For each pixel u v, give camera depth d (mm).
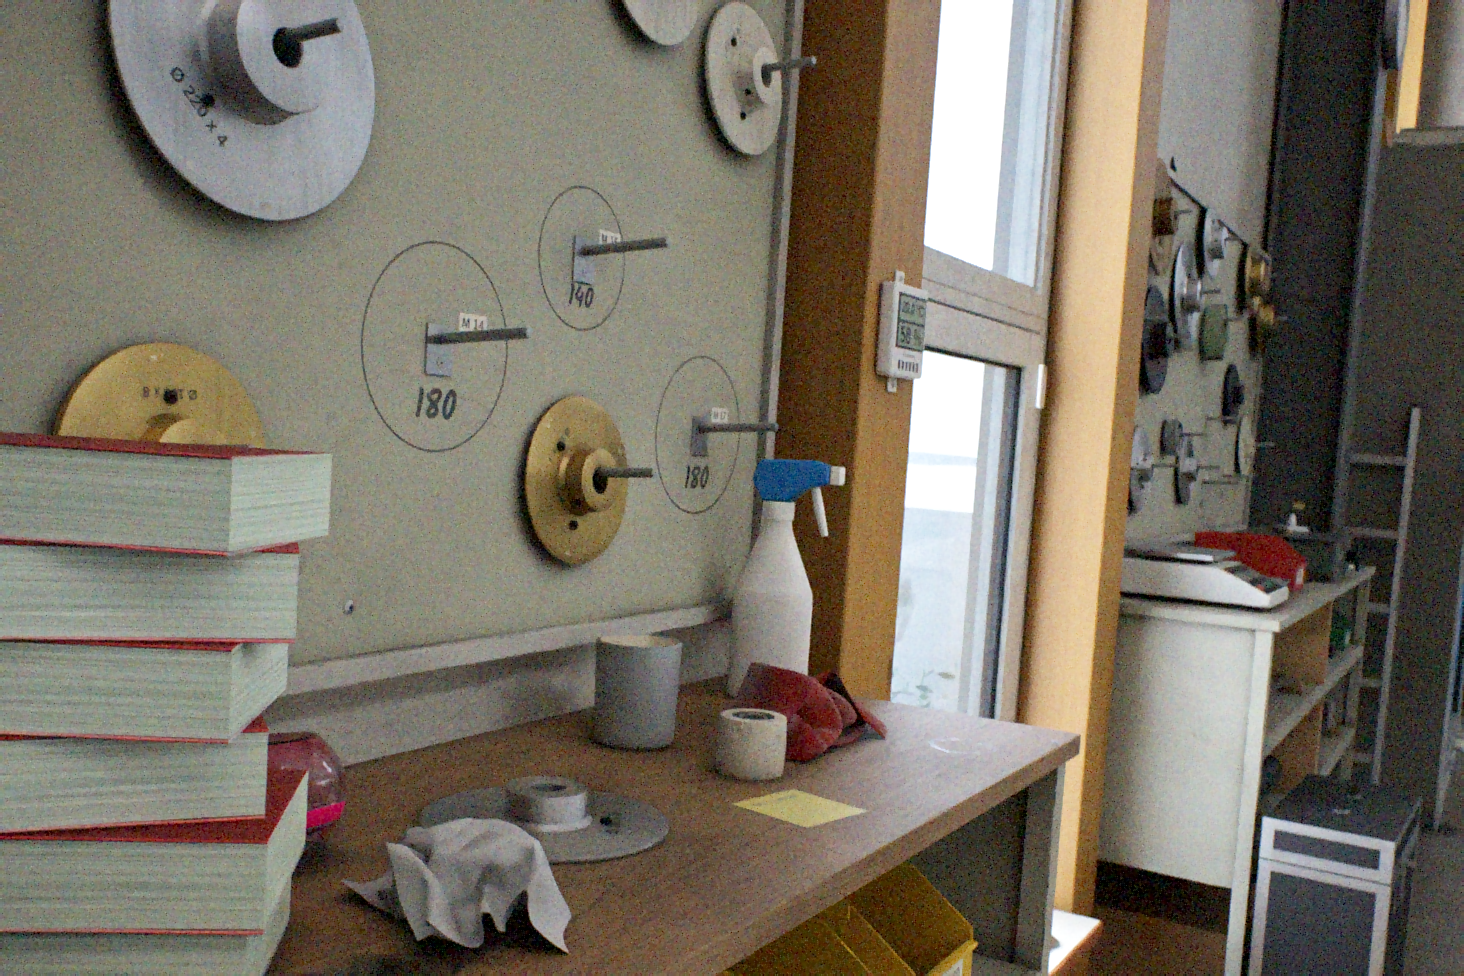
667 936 776
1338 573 3558
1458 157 4606
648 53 1320
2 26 775
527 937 762
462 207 1115
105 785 629
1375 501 4764
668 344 1396
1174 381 3365
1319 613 3383
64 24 807
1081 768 2561
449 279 1109
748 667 1471
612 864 897
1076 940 2433
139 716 618
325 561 1021
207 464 598
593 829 959
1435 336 4655
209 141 879
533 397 1216
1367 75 4331
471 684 1235
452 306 1115
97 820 628
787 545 1468
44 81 800
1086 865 2637
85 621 615
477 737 1229
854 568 1588
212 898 624
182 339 896
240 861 625
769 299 1564
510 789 963
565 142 1222
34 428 813
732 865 911
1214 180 3723
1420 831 4671
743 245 1508
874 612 1650
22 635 607
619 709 1214
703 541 1491
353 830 935
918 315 1625
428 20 1063
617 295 1312
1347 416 4319
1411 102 7160
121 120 844
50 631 611
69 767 621
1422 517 4688
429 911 720
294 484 674
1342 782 2849
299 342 981
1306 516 4455
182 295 893
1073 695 2565
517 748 1197
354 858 877
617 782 1104
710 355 1469
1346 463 4413
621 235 1308
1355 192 4356
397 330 1064
